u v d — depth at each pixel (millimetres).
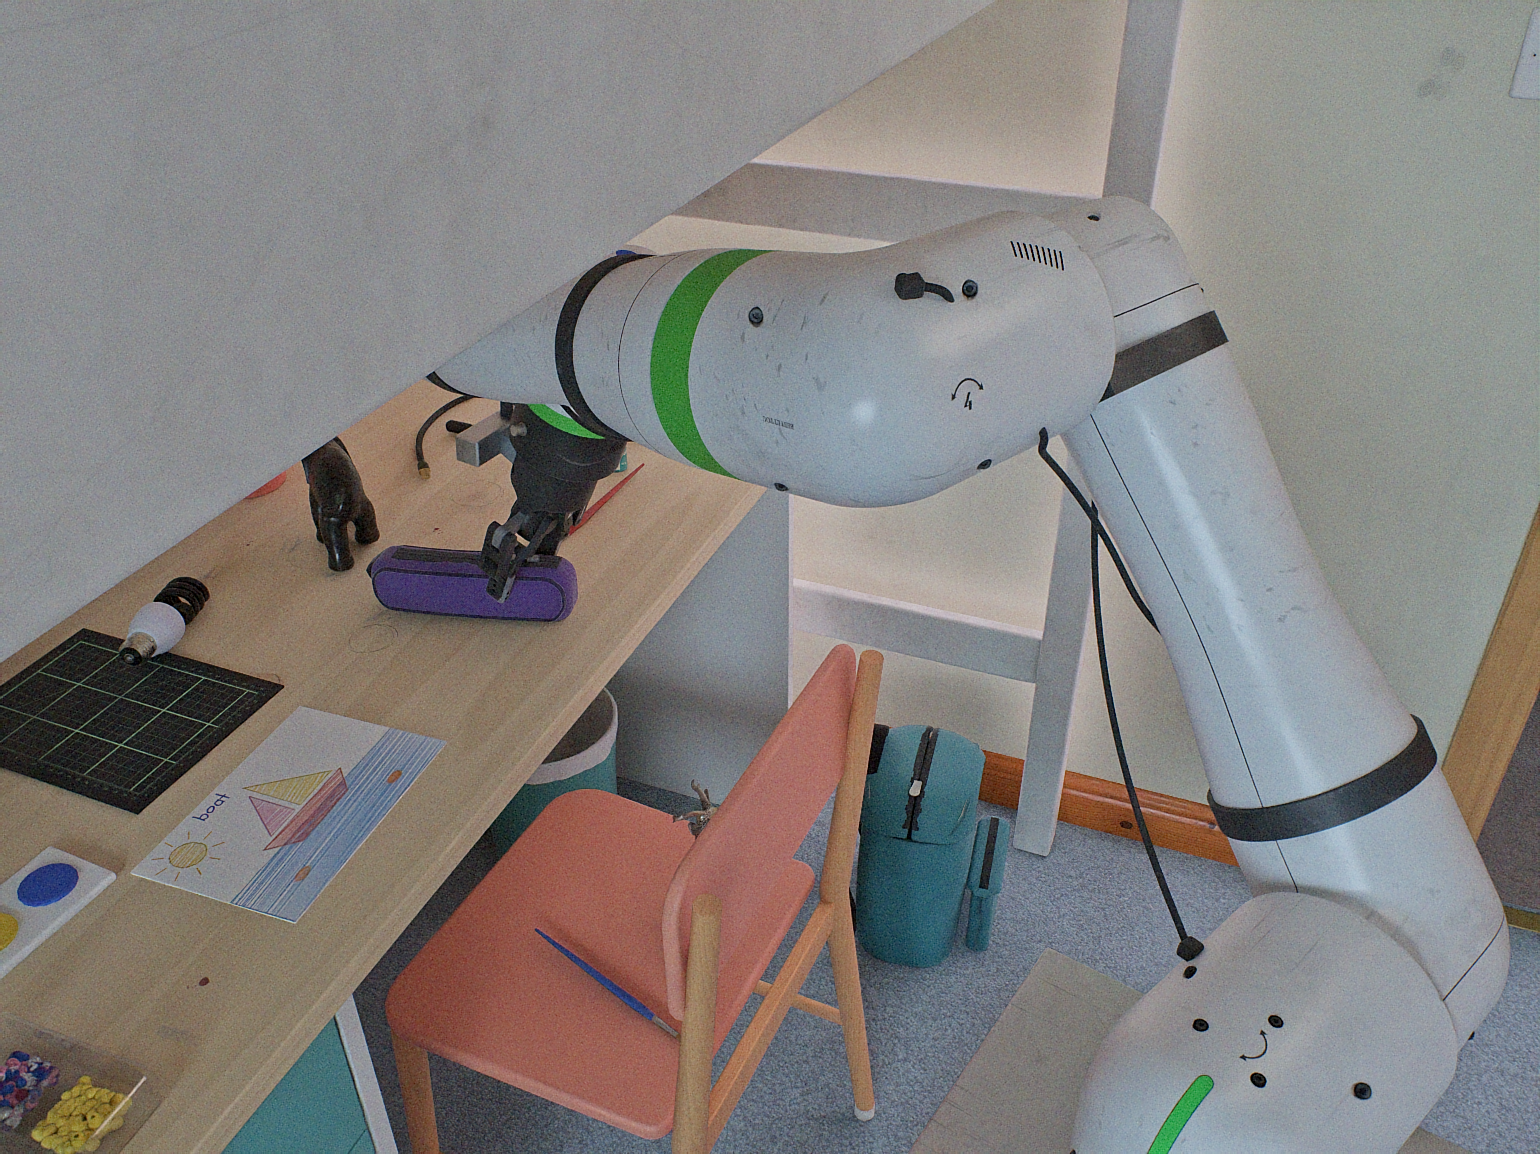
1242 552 687
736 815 994
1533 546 1496
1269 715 690
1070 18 1409
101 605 1250
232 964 880
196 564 1313
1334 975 633
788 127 391
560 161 273
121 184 170
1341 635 696
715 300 636
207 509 198
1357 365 1484
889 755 1678
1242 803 712
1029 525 1758
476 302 254
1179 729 1837
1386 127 1347
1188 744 1845
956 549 1823
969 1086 869
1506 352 1415
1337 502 1577
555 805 1444
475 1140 1532
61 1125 762
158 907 923
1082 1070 878
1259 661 690
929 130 1532
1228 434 685
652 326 665
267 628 1217
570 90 271
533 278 272
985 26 1447
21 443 164
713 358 625
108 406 176
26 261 160
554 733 1101
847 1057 1507
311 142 202
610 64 284
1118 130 1352
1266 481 694
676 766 2011
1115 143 1359
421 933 1802
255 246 196
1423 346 1446
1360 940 651
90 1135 755
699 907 922
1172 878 1883
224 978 870
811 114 407
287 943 895
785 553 1714
